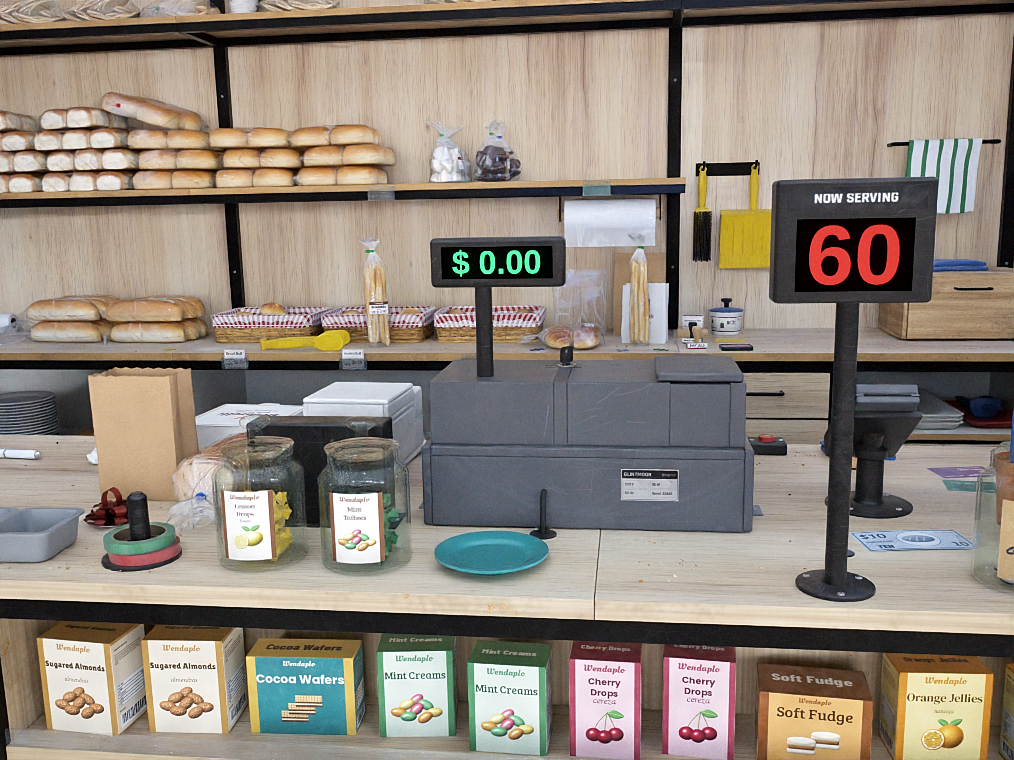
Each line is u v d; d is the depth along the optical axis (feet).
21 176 9.777
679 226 9.877
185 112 9.889
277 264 10.584
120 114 9.471
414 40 9.956
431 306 10.085
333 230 10.434
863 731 3.429
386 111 10.127
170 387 4.330
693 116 9.742
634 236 8.816
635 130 9.840
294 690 3.743
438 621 3.360
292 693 3.746
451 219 10.248
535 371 4.141
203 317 10.807
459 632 3.357
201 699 3.771
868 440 4.062
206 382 9.813
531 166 10.040
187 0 9.448
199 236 10.640
